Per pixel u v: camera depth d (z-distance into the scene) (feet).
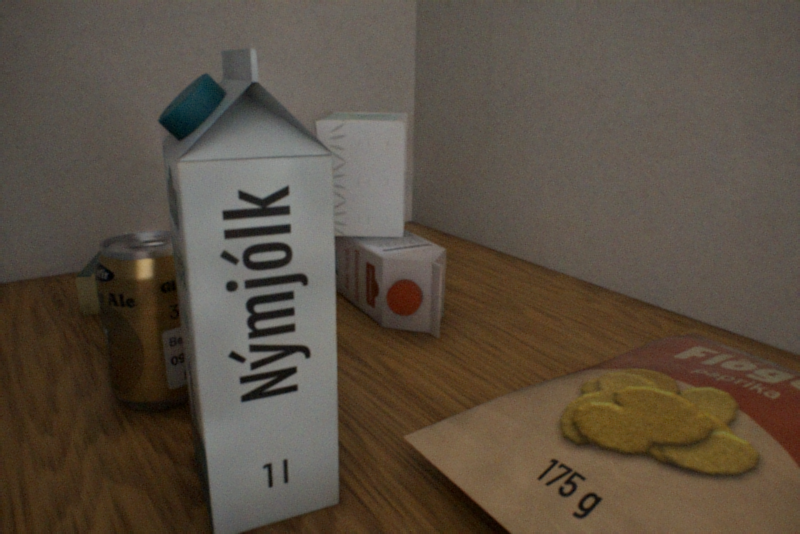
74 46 2.122
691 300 1.971
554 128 2.310
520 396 1.190
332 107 2.750
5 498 1.102
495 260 2.526
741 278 1.827
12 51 2.026
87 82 2.174
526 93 2.394
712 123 1.820
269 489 1.023
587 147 2.202
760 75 1.690
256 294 0.910
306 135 0.897
